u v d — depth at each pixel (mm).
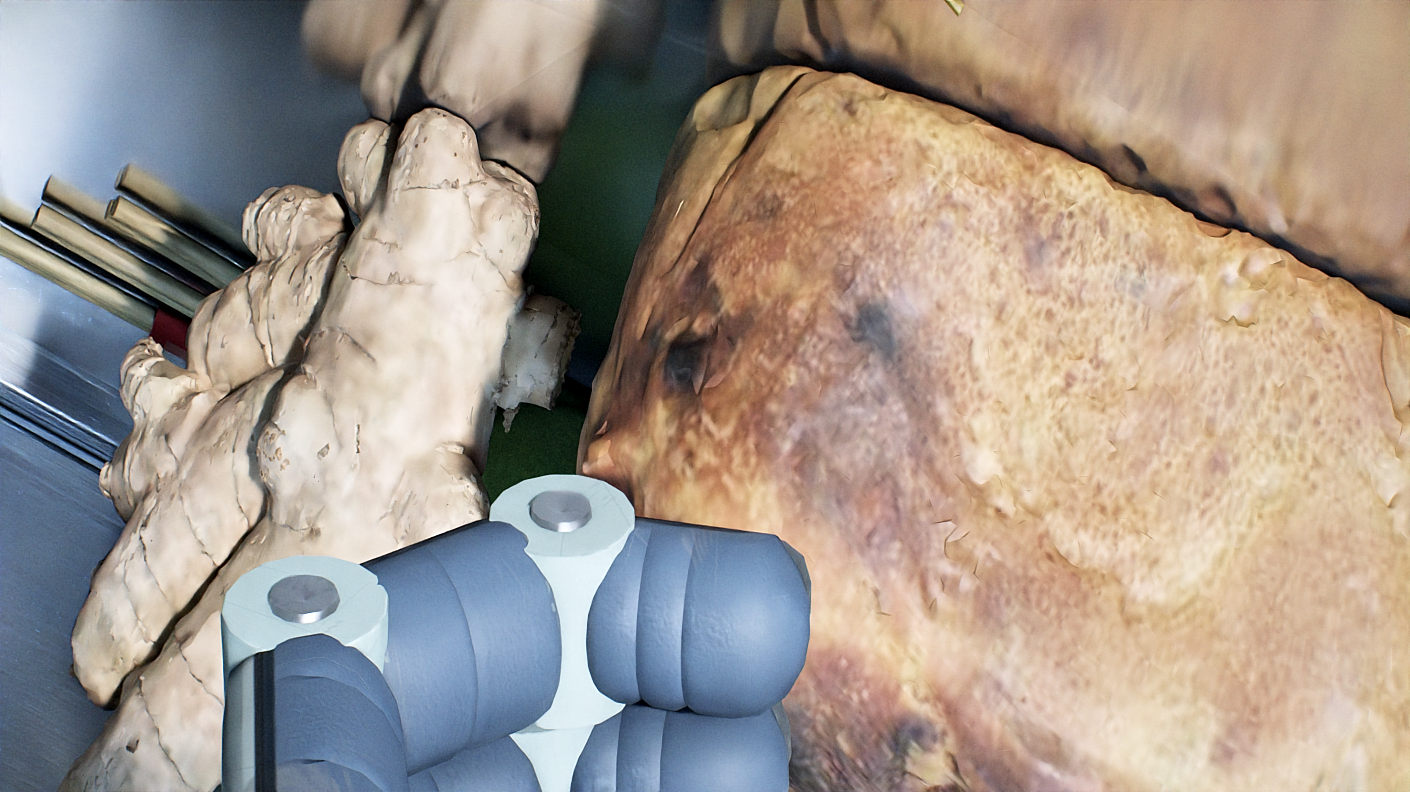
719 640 241
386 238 630
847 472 499
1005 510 501
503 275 629
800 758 510
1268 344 505
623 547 244
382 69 626
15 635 1048
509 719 242
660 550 244
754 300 510
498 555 241
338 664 227
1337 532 499
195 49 667
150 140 746
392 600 236
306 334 653
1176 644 497
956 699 495
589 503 247
